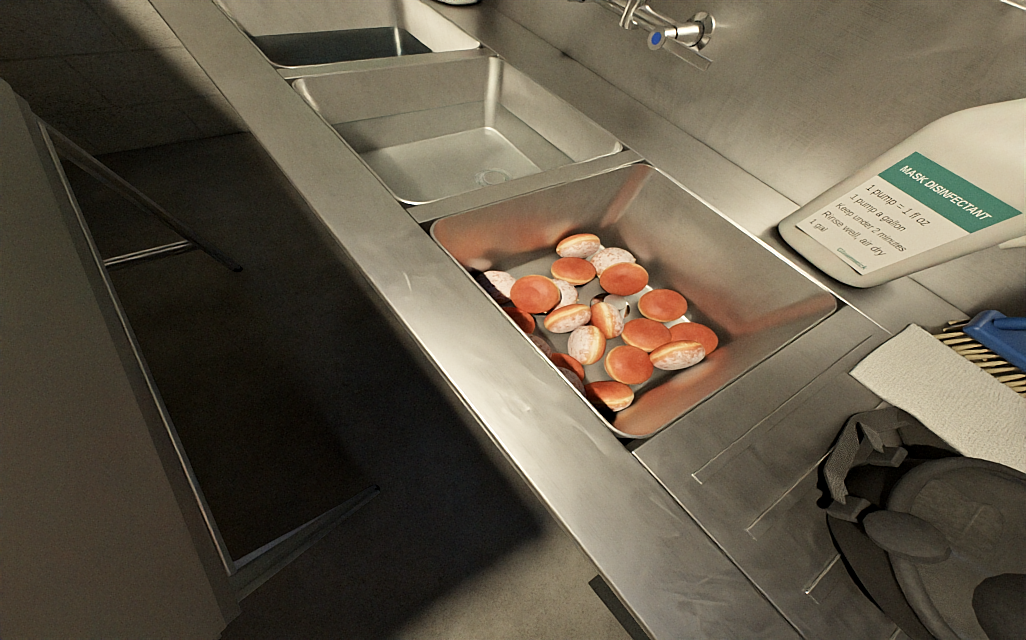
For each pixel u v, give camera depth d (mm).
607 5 525
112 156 1475
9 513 230
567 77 637
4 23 1058
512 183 464
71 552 245
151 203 899
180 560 311
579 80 637
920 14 345
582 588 924
